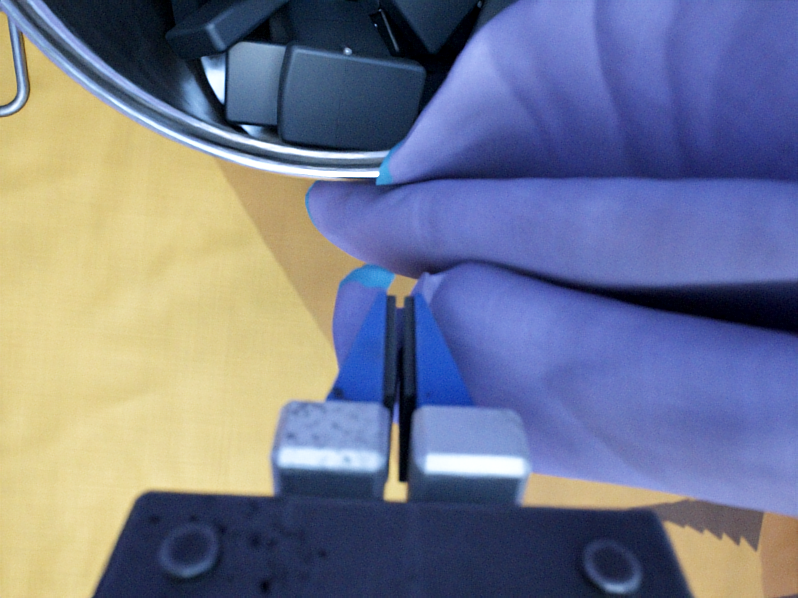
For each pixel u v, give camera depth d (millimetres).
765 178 78
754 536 392
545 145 132
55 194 323
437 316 122
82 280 329
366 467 77
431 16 264
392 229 149
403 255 154
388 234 153
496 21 113
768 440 67
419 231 135
